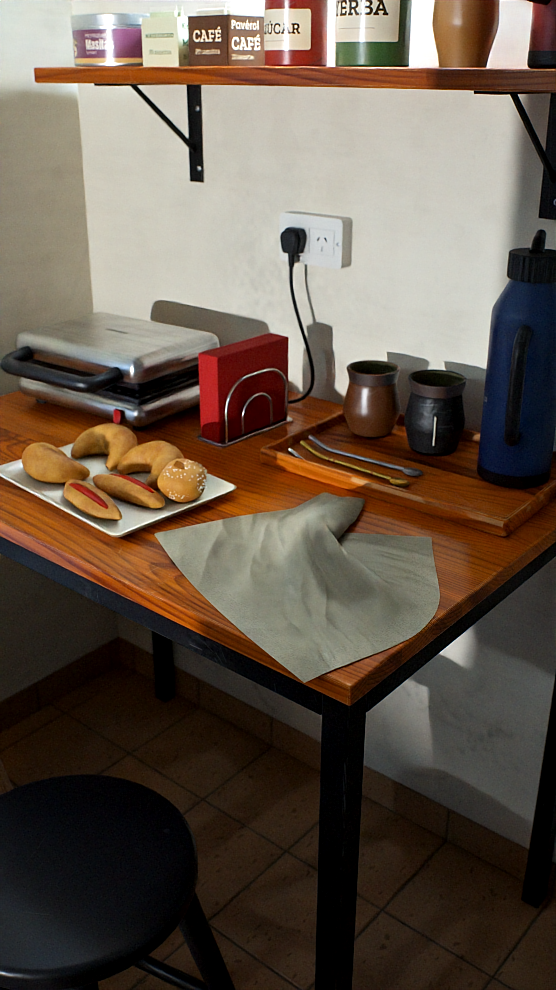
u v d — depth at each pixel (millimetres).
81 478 1211
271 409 1393
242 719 1935
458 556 1043
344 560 946
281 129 1424
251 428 1381
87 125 1689
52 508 1152
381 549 1055
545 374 1133
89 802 1120
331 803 899
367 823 1707
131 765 1848
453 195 1278
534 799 1515
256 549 1053
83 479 1219
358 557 1037
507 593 1061
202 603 951
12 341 1713
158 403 1385
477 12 1037
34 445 1215
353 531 1098
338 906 943
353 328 1454
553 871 1532
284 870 1606
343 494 1192
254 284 1554
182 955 1449
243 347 1334
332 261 1409
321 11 1171
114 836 1072
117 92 1616
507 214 1237
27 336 1453
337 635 896
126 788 1141
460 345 1344
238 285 1578
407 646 888
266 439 1365
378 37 1102
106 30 1335
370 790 1754
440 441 1275
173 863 1033
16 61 1569
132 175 1655
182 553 1045
